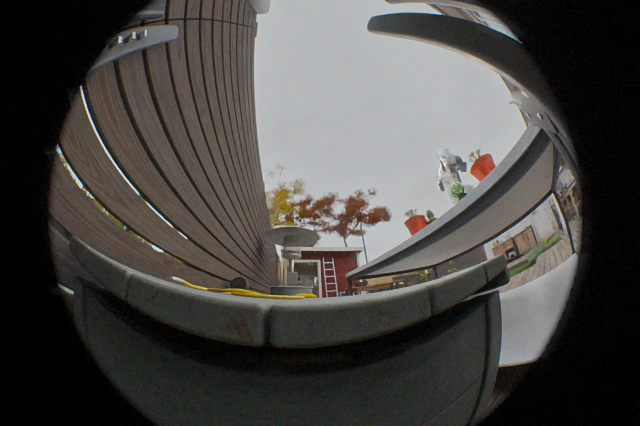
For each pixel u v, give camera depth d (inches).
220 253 24.35
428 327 6.78
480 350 2.14
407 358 2.47
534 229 66.76
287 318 2.23
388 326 2.32
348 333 2.21
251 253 47.69
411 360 2.42
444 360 2.27
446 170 33.92
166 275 10.20
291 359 11.47
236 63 17.83
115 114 2.82
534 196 10.82
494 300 3.17
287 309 2.33
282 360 10.99
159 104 6.86
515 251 93.38
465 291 2.82
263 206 67.77
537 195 10.37
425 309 2.54
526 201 12.61
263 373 2.12
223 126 21.23
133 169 6.17
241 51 17.08
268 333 2.45
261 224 65.51
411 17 2.44
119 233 5.08
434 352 2.49
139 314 4.03
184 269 13.52
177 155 11.87
